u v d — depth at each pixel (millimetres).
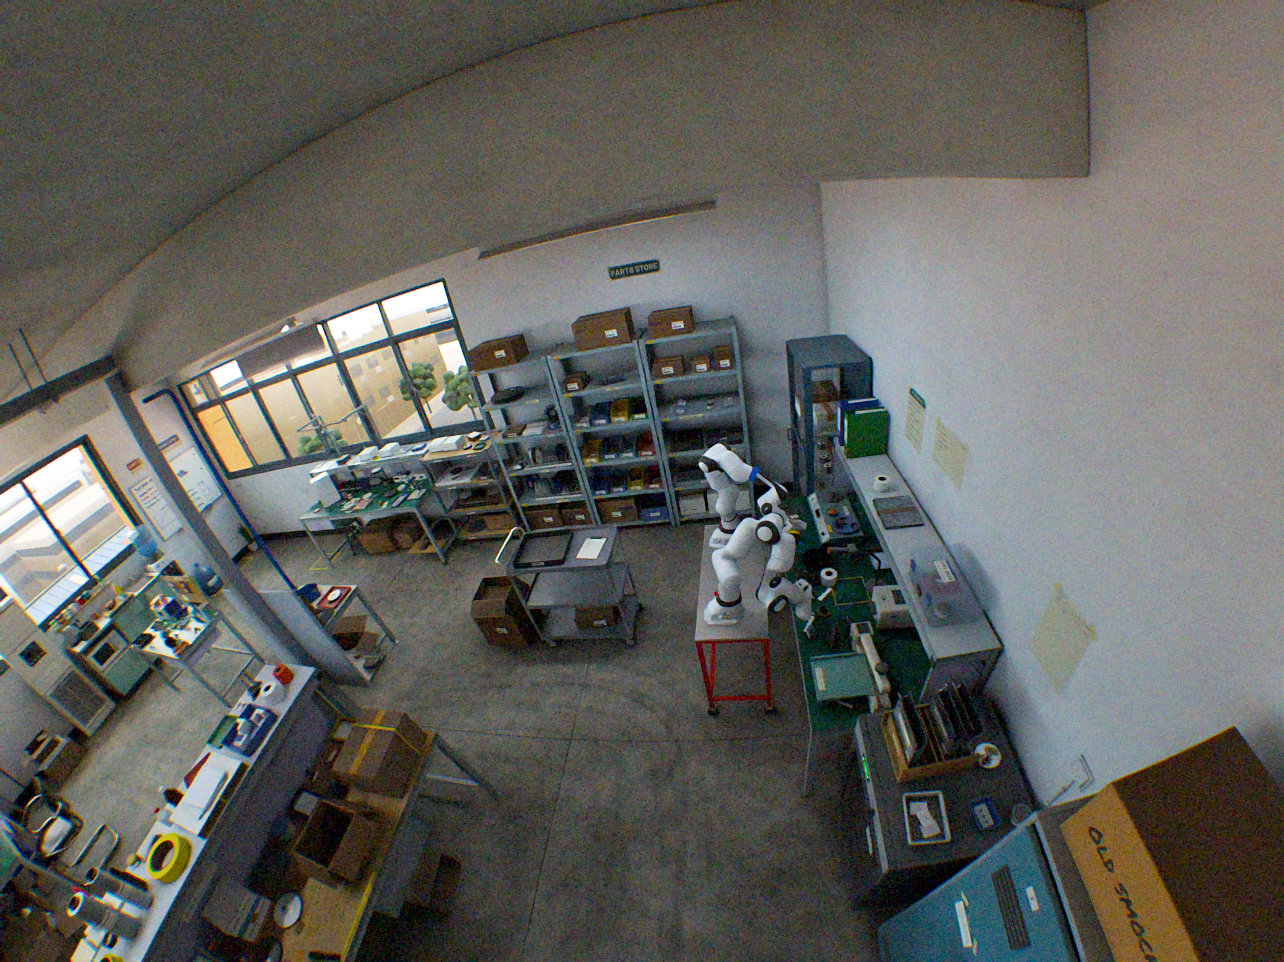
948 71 681
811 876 1804
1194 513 625
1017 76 656
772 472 4632
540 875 1982
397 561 4826
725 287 3696
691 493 4554
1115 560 873
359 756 1688
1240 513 513
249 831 1386
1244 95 316
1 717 1908
